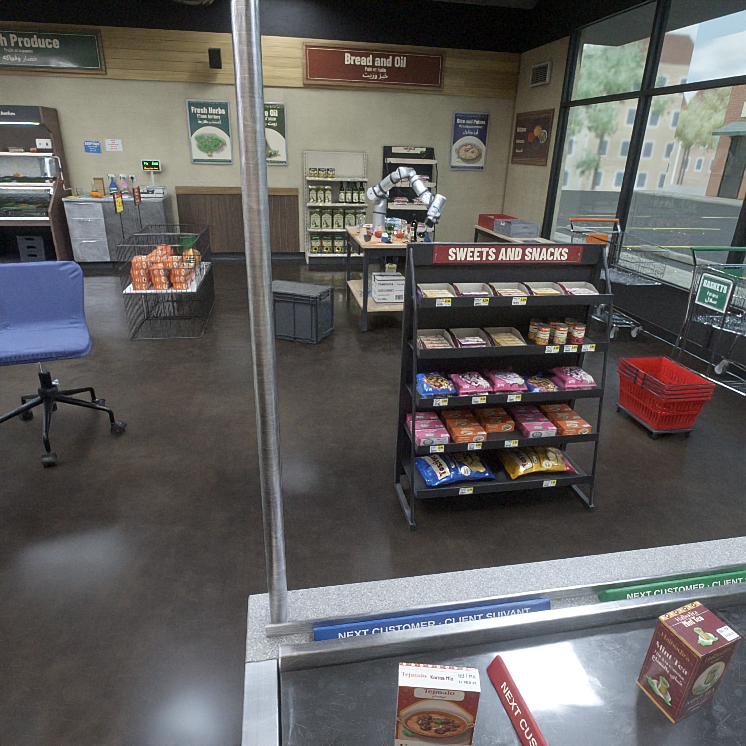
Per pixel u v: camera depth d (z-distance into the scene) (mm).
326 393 3577
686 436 3158
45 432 2659
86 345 2698
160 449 2856
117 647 1720
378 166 7598
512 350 2186
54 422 3093
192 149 7074
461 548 2210
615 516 2436
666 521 2411
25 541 2163
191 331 4683
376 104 7270
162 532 2244
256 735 653
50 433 2975
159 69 6640
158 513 2359
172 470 2675
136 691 1583
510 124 7696
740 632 817
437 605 826
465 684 576
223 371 3873
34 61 6354
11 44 6246
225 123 7023
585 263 2305
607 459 2898
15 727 1468
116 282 6255
